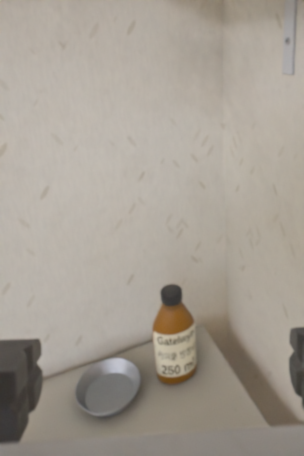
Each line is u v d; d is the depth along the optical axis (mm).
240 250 628
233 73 551
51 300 568
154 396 544
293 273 499
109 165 545
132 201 576
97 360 634
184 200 615
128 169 559
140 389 555
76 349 610
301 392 103
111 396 544
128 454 52
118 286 609
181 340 535
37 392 100
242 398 536
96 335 619
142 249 608
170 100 555
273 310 563
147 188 581
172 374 551
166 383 559
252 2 479
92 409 526
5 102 466
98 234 569
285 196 486
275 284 545
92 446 54
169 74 543
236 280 661
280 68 451
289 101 446
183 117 572
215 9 544
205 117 587
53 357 597
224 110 595
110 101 519
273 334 575
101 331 620
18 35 452
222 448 53
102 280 594
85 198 544
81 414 521
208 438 56
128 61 514
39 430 502
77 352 613
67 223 544
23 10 447
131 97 530
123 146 546
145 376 576
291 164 463
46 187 517
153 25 514
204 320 708
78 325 599
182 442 55
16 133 482
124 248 594
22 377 90
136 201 579
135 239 598
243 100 539
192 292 677
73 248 558
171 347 534
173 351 537
